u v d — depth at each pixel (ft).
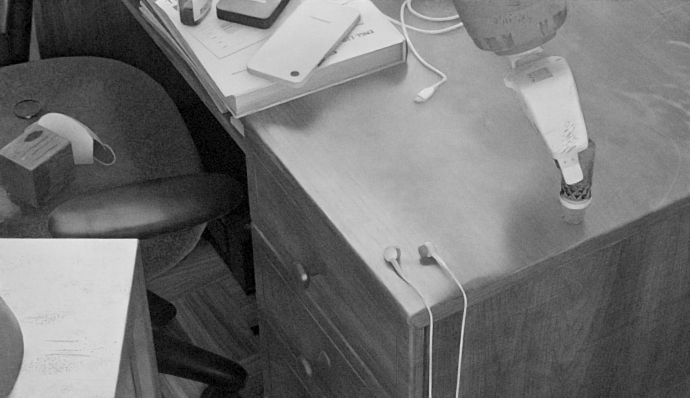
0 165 7.053
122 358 5.591
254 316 8.530
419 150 5.724
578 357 5.833
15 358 5.485
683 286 5.920
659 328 6.005
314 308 6.002
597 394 6.054
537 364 5.722
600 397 6.079
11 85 7.724
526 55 5.288
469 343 5.436
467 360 5.488
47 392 5.443
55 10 8.446
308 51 5.935
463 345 5.425
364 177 5.622
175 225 6.355
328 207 5.512
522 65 5.278
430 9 6.351
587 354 5.853
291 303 6.221
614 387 6.088
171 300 8.625
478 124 5.825
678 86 5.975
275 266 6.236
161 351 7.797
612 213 5.468
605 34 6.218
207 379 7.818
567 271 5.481
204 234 8.895
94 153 7.336
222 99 5.941
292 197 5.795
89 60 7.888
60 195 7.125
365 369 5.749
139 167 7.258
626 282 5.707
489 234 5.402
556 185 5.577
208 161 8.790
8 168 7.023
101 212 6.349
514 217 5.461
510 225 5.432
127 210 6.360
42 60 7.909
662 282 5.829
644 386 6.201
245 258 8.457
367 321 5.559
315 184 5.599
